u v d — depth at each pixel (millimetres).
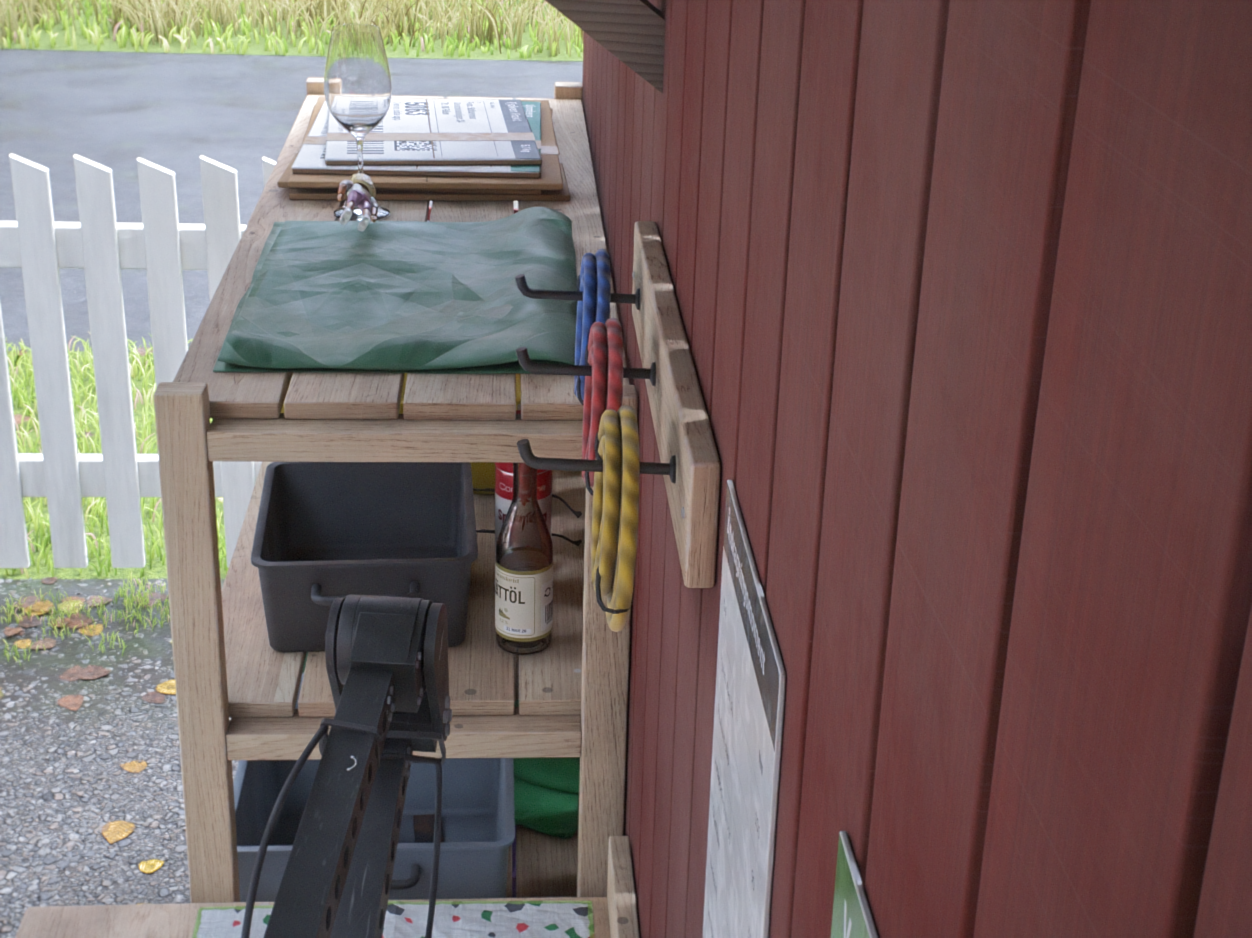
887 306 590
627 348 1863
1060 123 410
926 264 536
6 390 3898
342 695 1315
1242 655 321
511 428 1703
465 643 1944
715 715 1040
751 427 916
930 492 530
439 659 1389
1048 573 415
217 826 1840
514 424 1712
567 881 2229
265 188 2390
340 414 1709
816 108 728
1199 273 326
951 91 507
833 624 686
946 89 513
